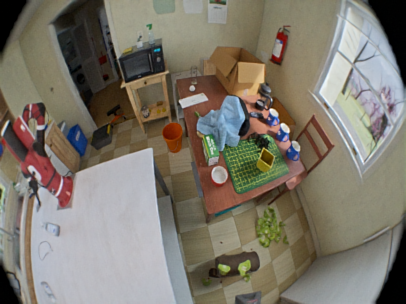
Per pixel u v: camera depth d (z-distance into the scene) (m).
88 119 1.649
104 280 0.344
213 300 0.857
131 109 2.193
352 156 0.507
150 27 0.923
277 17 0.917
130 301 0.319
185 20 1.136
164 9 0.962
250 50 1.595
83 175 0.608
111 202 0.542
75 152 1.429
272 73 1.446
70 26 1.010
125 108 2.225
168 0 0.886
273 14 0.947
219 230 1.222
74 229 0.434
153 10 0.932
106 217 0.502
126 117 2.083
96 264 0.374
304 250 0.987
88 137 1.865
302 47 0.802
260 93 0.891
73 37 1.297
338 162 0.704
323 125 0.851
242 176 0.692
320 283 0.451
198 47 1.460
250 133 0.856
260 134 0.842
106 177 0.610
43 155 0.323
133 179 0.611
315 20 0.462
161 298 0.349
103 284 0.331
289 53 1.022
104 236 0.453
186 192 1.429
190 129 0.867
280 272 0.923
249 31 1.345
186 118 0.921
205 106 0.992
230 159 0.747
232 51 1.094
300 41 0.789
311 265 0.821
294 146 0.733
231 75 0.961
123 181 0.603
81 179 0.593
